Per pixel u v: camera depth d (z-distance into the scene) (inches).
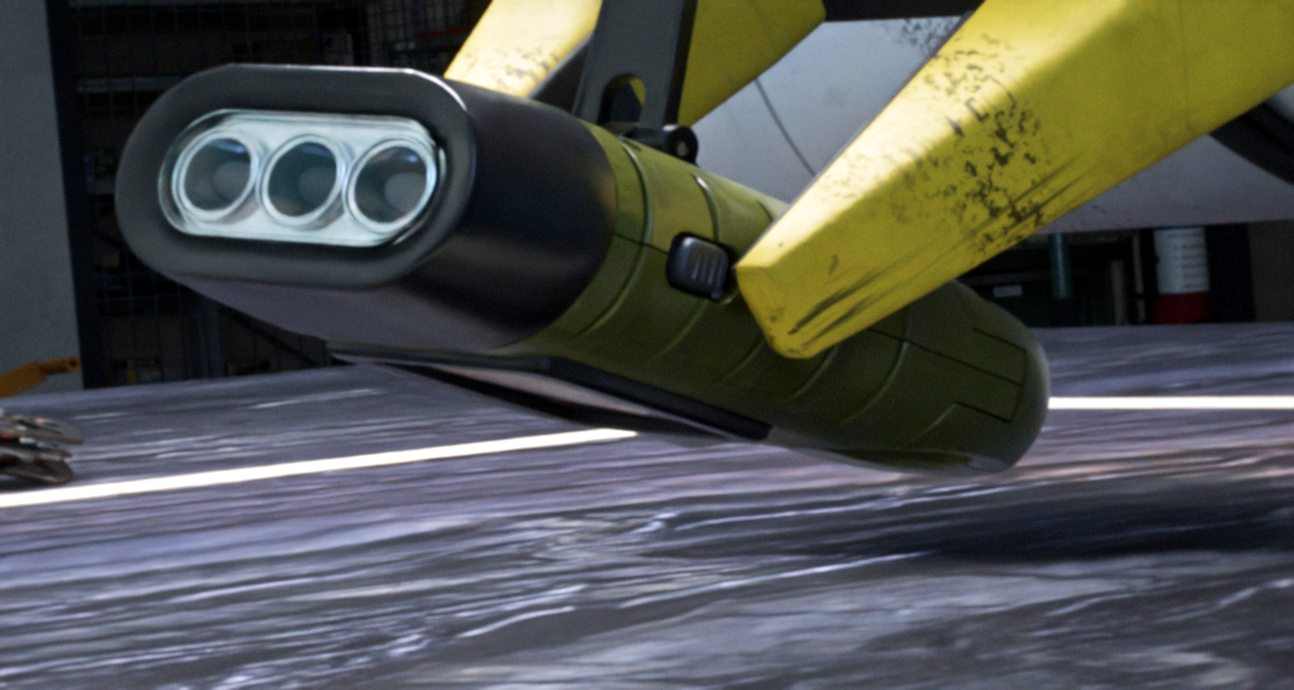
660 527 30.49
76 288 264.35
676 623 23.32
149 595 27.53
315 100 15.03
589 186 14.88
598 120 16.43
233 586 27.80
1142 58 16.16
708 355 15.78
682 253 15.35
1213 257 337.19
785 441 16.89
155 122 15.48
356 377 66.12
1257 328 61.44
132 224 15.40
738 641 22.14
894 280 15.73
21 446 41.50
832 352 16.29
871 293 15.68
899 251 15.70
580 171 14.87
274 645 23.60
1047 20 16.17
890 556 26.73
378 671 21.84
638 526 30.73
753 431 16.52
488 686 20.78
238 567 29.39
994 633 21.68
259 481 39.61
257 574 28.66
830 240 15.50
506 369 15.46
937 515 29.87
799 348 15.60
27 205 262.12
